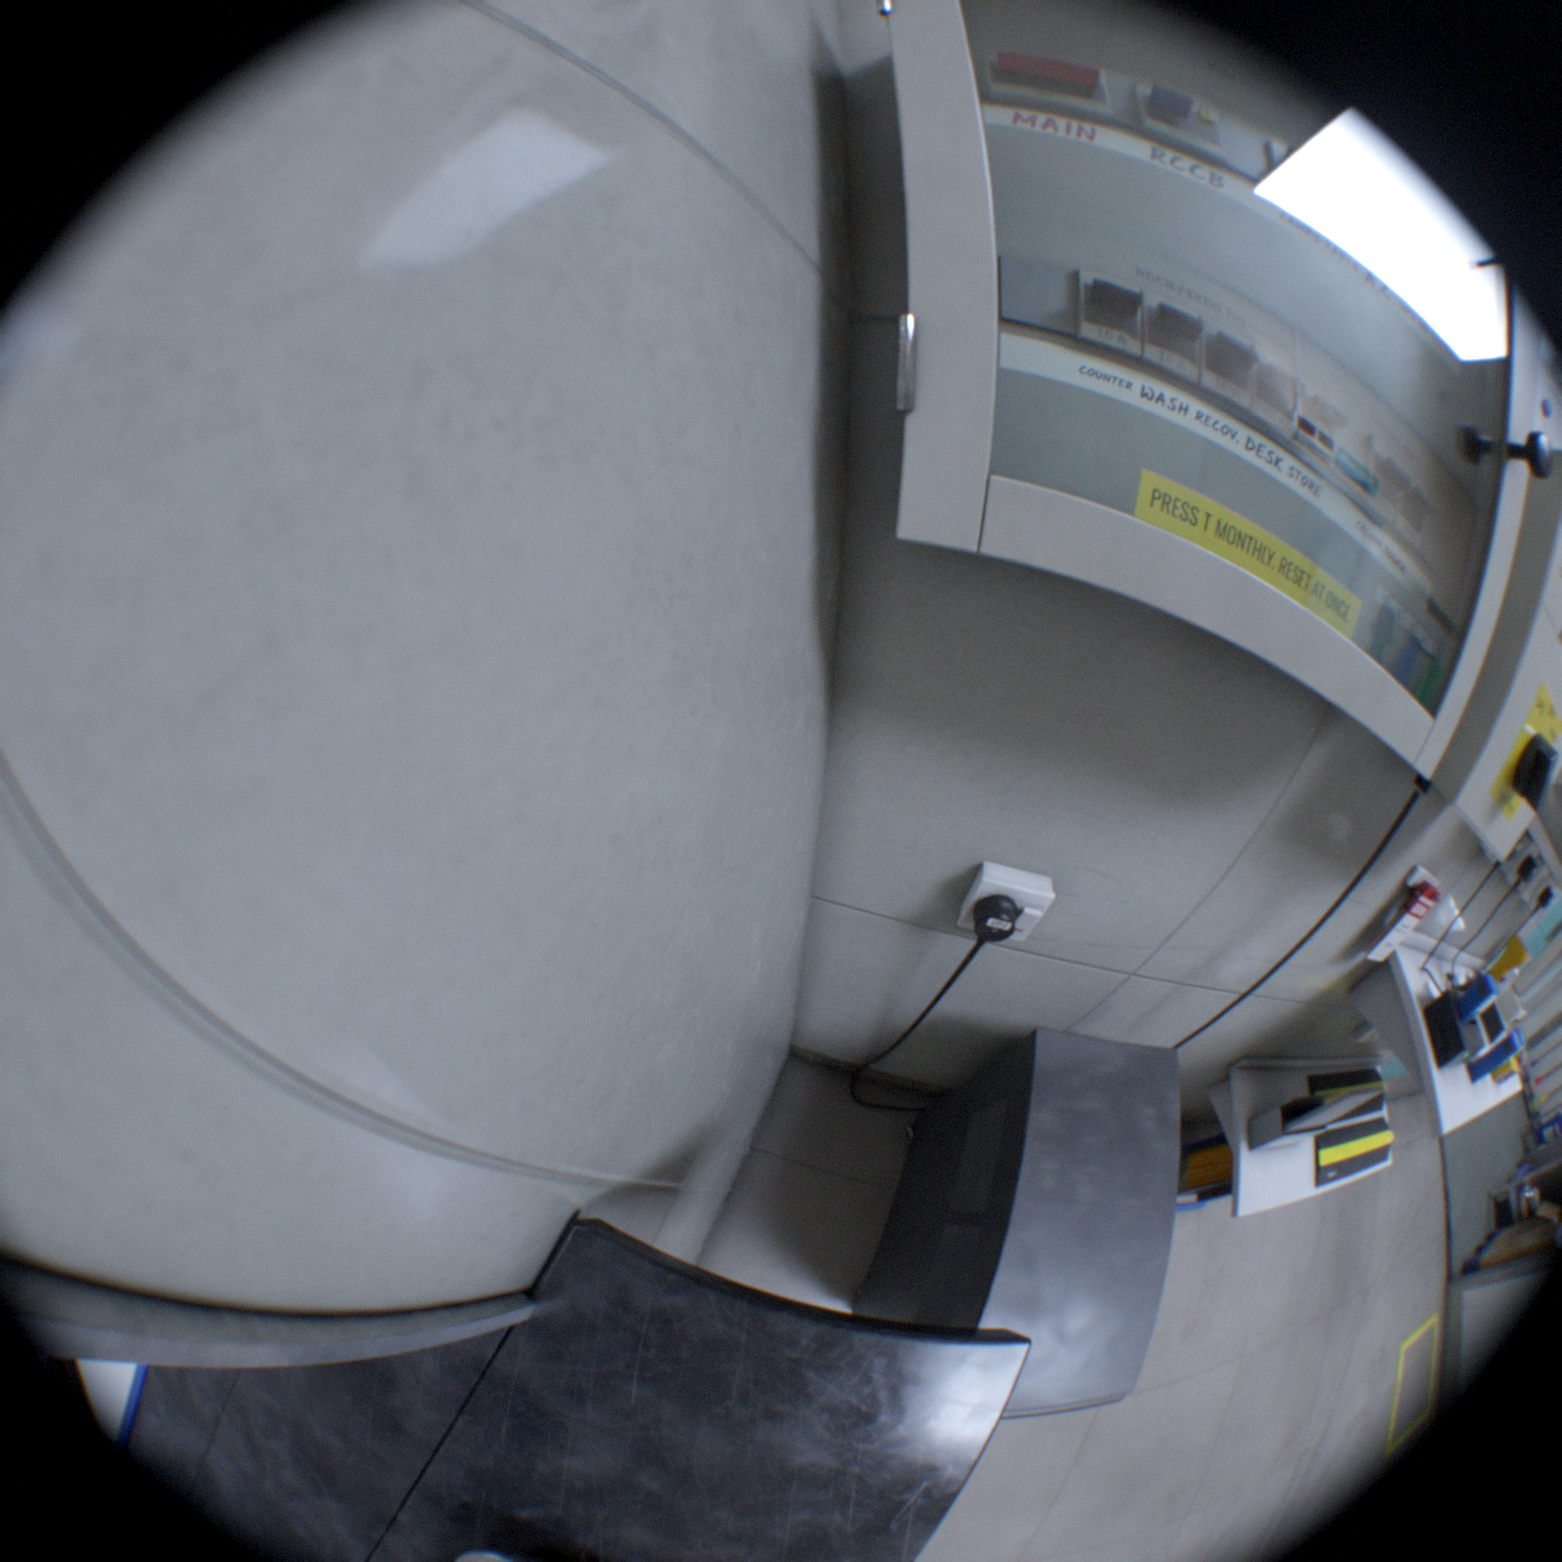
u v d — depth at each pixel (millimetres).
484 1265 75
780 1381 71
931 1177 563
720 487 123
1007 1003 576
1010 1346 69
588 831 113
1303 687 177
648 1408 55
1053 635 275
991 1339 75
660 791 145
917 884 489
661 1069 202
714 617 148
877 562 295
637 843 138
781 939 440
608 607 96
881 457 242
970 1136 504
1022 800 372
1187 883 338
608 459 77
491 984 86
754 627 183
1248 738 232
